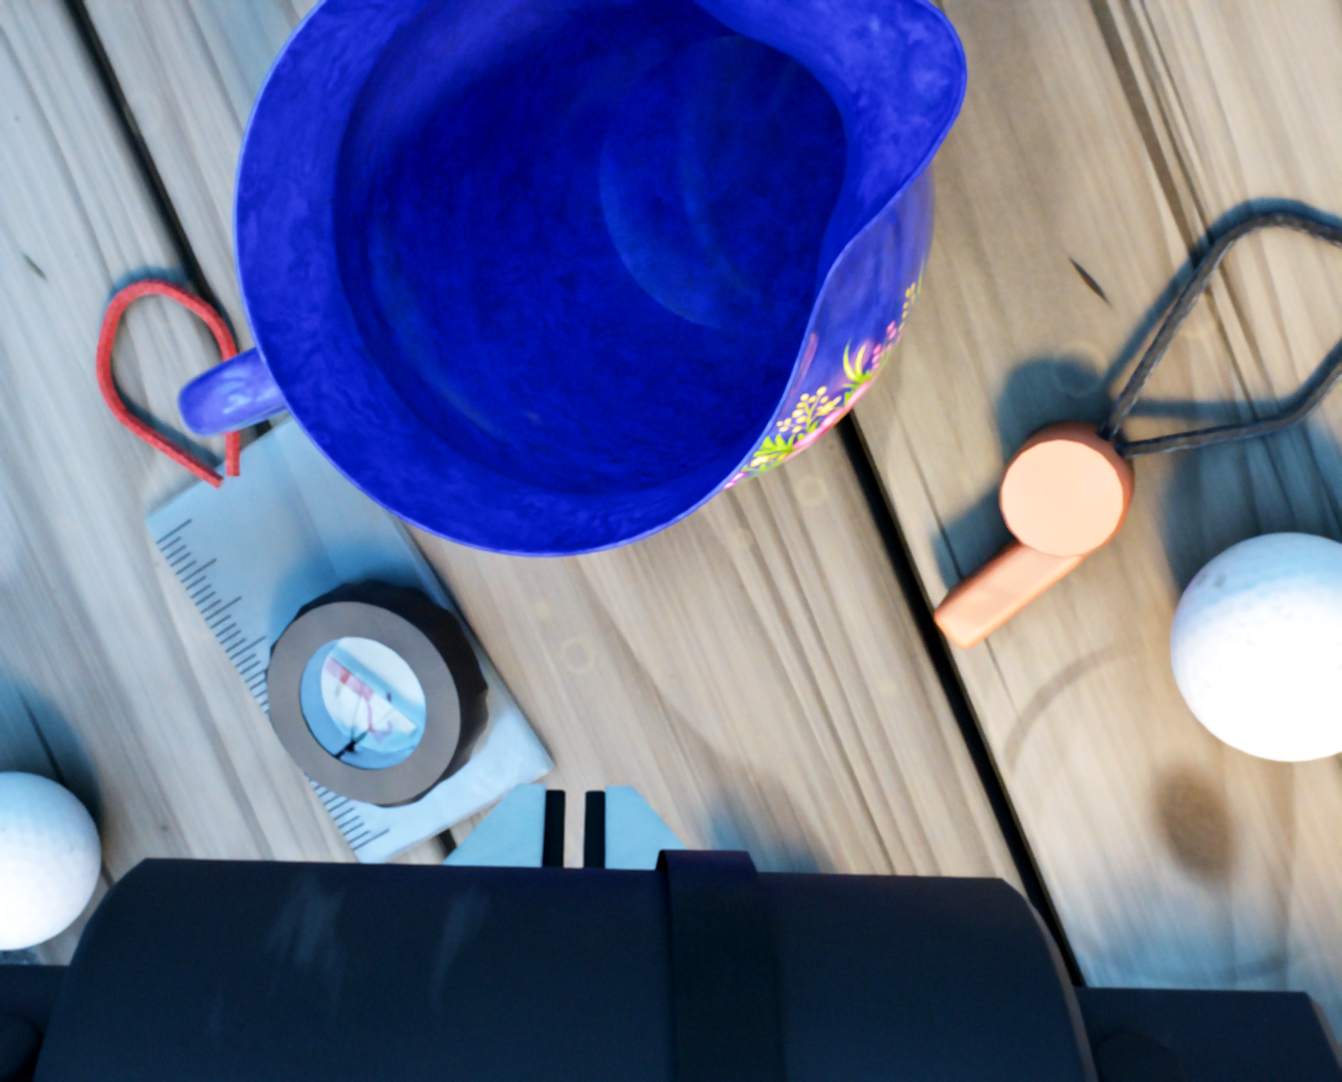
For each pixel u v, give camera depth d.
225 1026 0.095
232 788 0.480
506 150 0.390
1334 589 0.351
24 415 0.472
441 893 0.106
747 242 0.401
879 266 0.311
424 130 0.366
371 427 0.321
